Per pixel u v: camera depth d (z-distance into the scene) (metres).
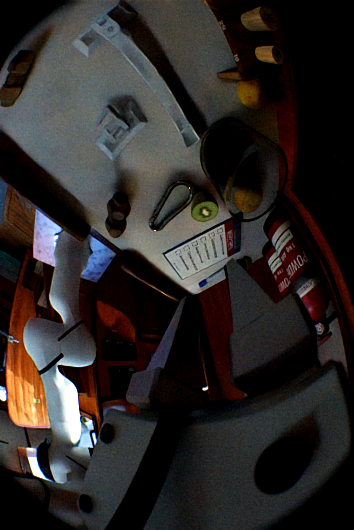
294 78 0.057
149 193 0.239
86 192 0.201
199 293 0.626
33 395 0.602
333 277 0.145
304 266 0.217
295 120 0.110
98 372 0.811
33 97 0.053
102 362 0.882
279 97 0.107
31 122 0.077
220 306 0.556
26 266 1.035
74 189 0.188
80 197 0.203
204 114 0.153
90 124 0.128
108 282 1.283
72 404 0.232
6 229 0.805
